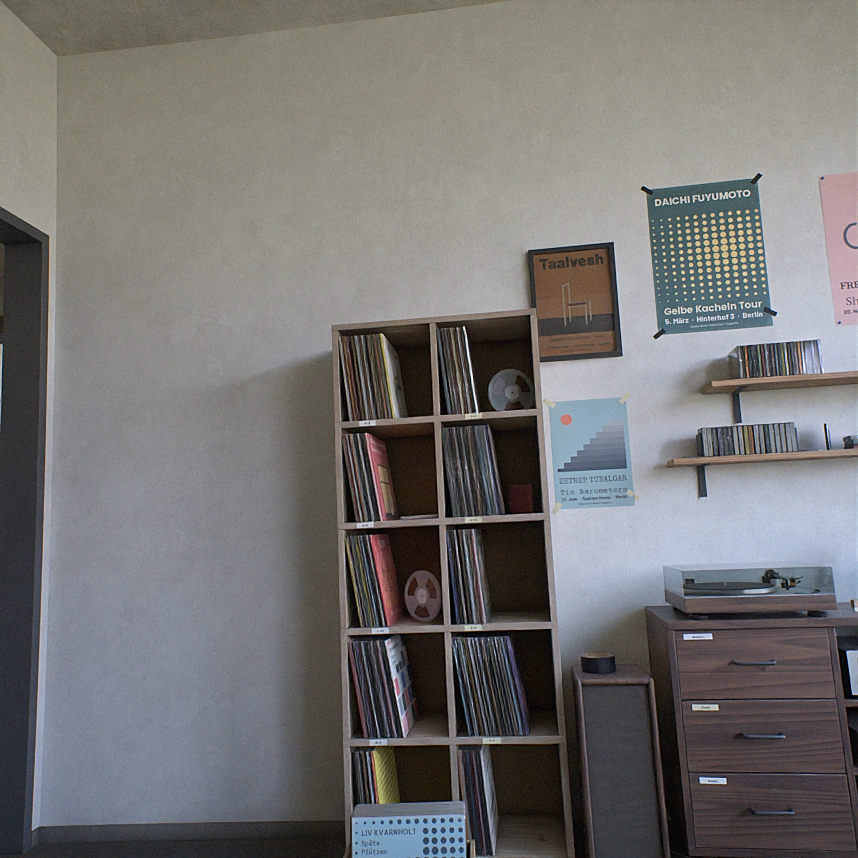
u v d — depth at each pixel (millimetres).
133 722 3007
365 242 3149
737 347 2745
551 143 3103
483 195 3111
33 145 3227
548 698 2812
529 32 3178
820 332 2871
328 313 3129
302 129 3252
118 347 3227
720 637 2339
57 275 3306
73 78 3422
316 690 2933
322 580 2986
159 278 3245
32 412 3124
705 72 3060
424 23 3244
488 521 2573
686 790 2296
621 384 2939
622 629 2820
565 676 2824
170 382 3176
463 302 3062
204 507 3086
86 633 3079
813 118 2981
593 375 2957
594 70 3120
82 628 3083
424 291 3089
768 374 2718
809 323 2881
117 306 3252
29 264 3214
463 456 2618
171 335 3204
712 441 2767
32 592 3021
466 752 2489
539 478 2921
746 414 2865
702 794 2289
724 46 3064
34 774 2985
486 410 2982
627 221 3021
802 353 2715
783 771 2270
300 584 2995
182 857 2766
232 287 3198
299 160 3235
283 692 2948
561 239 3045
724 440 2749
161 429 3154
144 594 3070
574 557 2876
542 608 2856
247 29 3310
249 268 3199
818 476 2805
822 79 2997
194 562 3061
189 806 2936
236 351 3158
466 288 3068
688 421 2889
